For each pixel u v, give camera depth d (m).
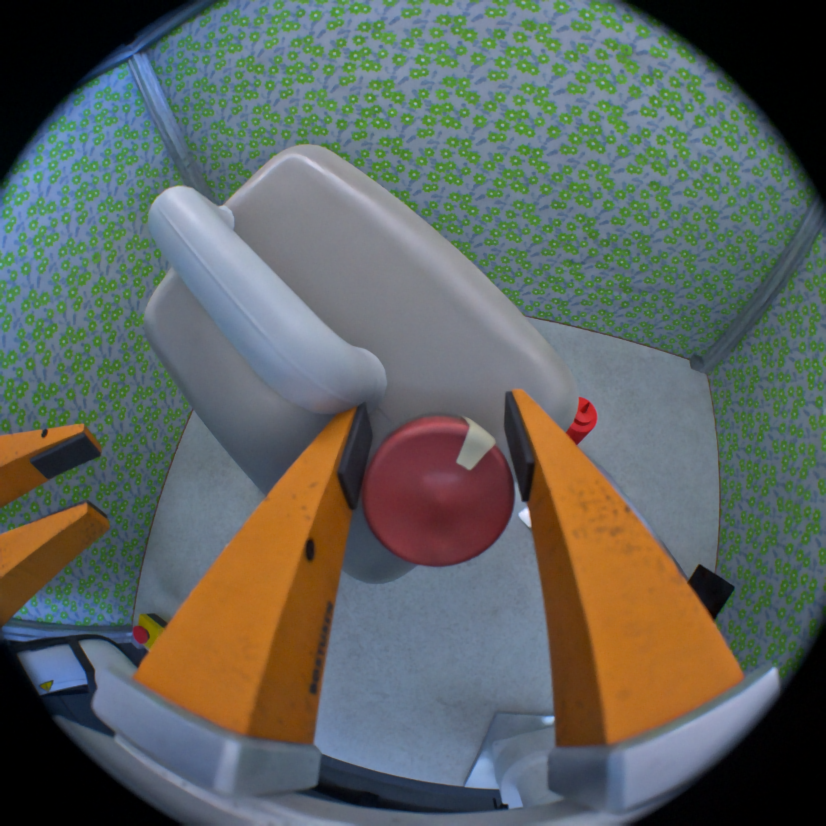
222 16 0.152
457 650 0.446
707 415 0.548
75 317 0.336
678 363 0.609
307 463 0.080
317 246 0.115
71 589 0.330
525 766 0.265
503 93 0.283
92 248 0.326
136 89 0.220
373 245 0.114
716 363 0.540
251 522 0.064
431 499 0.088
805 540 0.194
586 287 0.564
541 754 0.274
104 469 0.447
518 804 0.225
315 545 0.063
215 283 0.073
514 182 0.418
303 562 0.057
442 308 0.115
